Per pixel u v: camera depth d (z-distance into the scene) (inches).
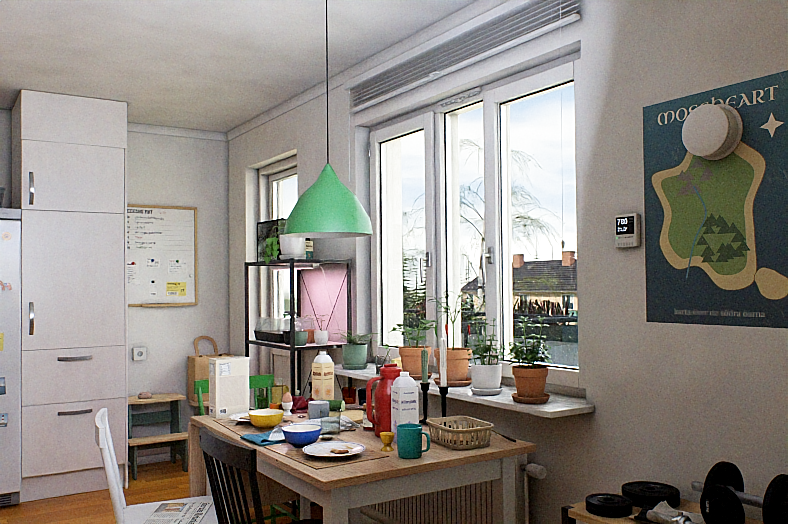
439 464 86.34
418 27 131.24
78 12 122.39
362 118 152.31
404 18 126.72
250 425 108.86
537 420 108.32
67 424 172.76
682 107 87.56
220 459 84.54
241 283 211.05
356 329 154.23
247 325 168.40
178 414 200.73
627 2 94.53
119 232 180.25
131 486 182.02
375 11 123.34
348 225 102.23
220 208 219.21
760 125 79.34
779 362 77.53
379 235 153.17
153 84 166.37
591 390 99.51
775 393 77.88
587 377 100.12
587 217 100.19
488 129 122.07
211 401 117.02
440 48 127.68
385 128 149.64
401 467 83.55
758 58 79.57
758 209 79.51
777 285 77.71
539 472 103.16
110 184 179.36
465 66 123.08
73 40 136.21
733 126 80.81
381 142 153.04
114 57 146.54
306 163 174.87
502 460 94.39
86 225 176.10
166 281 209.42
